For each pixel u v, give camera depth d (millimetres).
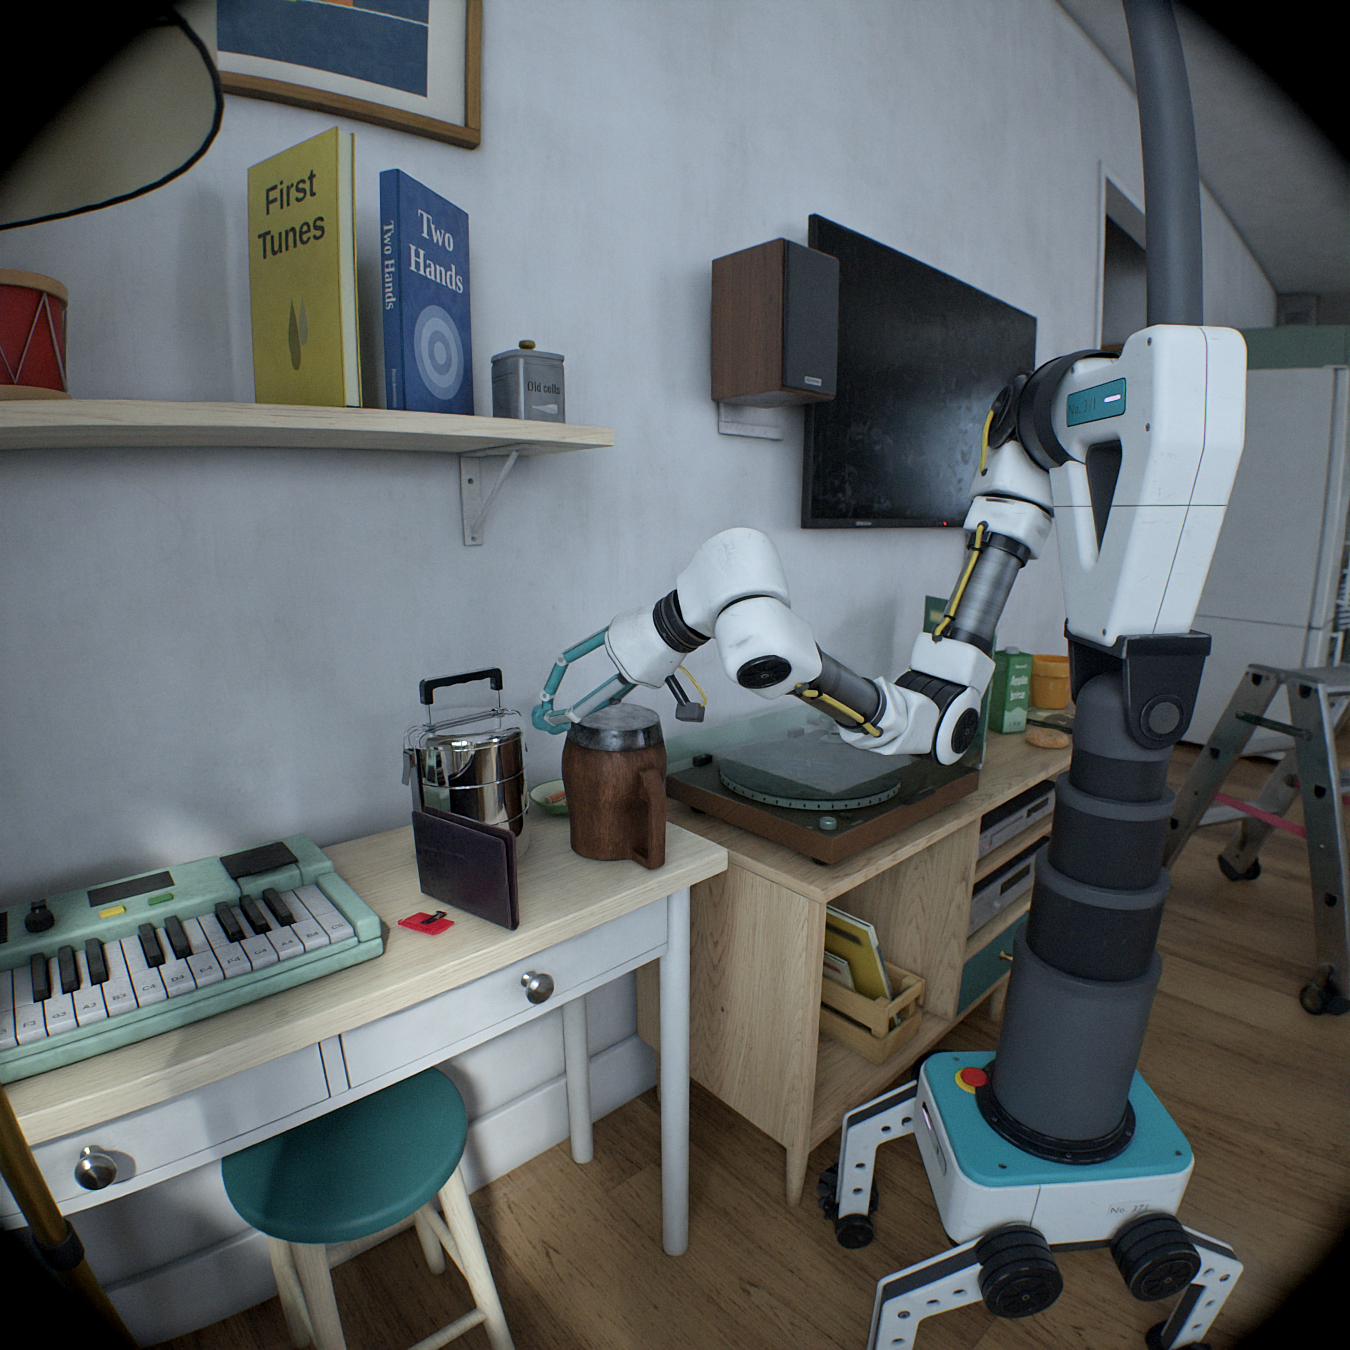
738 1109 1206
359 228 848
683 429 1245
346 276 682
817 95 1313
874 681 789
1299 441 3033
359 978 667
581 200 1039
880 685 782
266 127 752
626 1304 1011
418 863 810
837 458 1417
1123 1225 787
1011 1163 796
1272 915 2024
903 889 1437
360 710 964
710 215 1200
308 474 869
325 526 894
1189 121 598
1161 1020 1609
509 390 889
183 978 588
